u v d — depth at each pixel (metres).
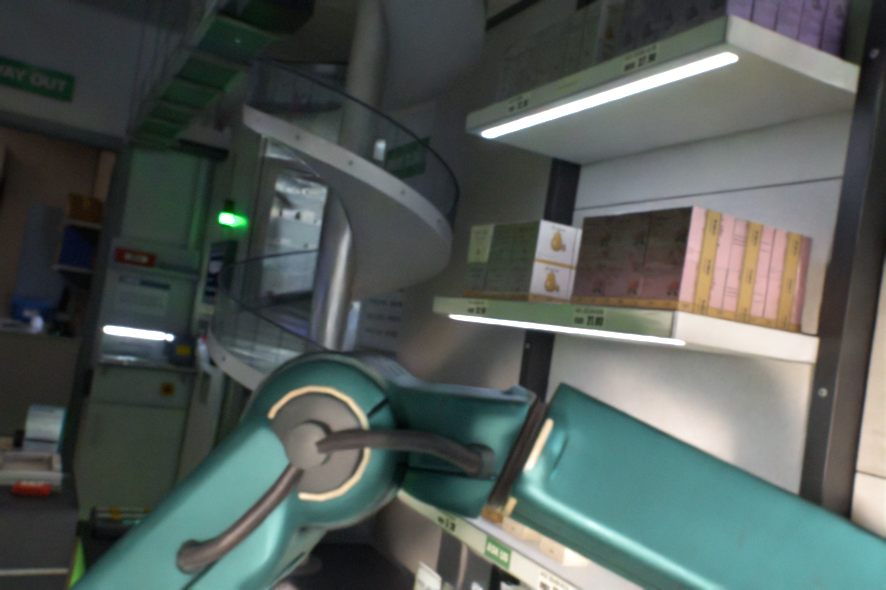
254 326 1.746
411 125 2.375
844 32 0.947
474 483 0.256
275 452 0.263
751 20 0.882
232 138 4.508
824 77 0.886
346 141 1.688
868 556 0.257
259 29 2.259
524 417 0.256
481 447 0.254
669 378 1.151
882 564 0.256
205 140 4.491
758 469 0.995
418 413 0.261
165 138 4.111
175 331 4.786
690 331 0.814
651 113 1.079
